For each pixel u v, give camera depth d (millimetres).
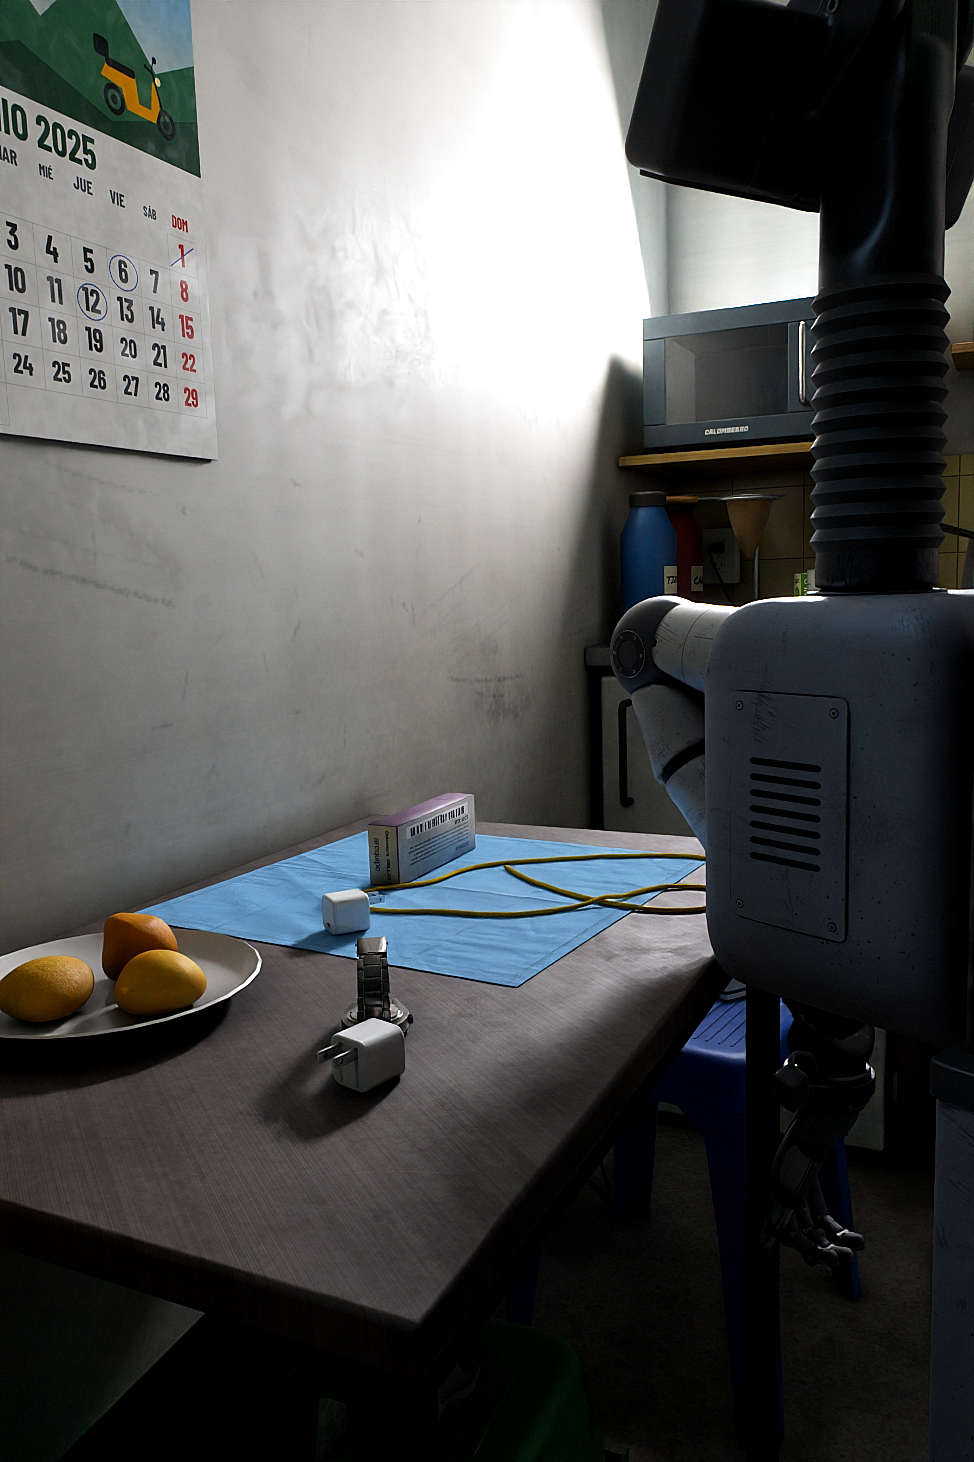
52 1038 663
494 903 977
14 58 864
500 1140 565
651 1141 1763
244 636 1145
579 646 2003
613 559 2153
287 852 1192
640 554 2041
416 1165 544
